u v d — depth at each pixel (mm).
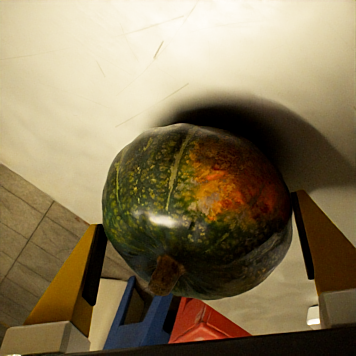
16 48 161
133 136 173
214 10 125
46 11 145
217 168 125
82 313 137
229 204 124
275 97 139
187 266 139
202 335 1216
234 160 128
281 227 134
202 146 129
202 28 131
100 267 152
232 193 124
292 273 201
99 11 139
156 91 153
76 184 210
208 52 136
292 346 90
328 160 149
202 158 127
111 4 135
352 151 143
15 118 190
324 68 127
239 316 247
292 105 139
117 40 144
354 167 148
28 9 147
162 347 98
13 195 1837
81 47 151
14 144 204
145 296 2083
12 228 2054
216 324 1207
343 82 128
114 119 170
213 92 146
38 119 185
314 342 89
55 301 136
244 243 128
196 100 150
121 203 136
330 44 121
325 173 154
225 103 147
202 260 131
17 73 170
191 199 124
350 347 87
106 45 147
